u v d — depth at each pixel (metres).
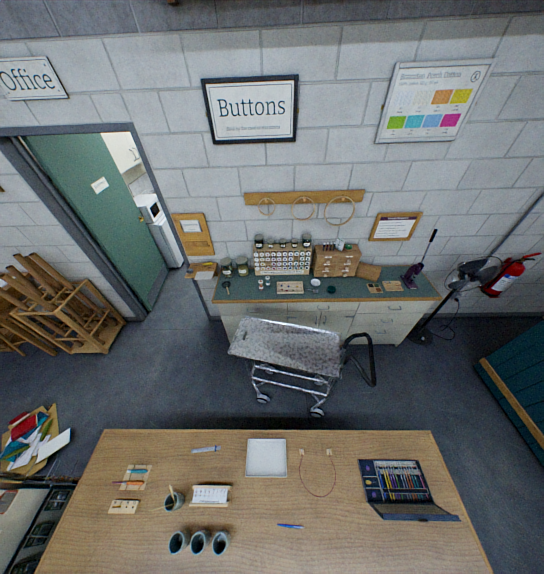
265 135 1.326
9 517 0.888
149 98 1.215
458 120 1.264
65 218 1.796
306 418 1.944
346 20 1.008
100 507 0.945
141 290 2.721
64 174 1.756
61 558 0.846
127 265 2.478
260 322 1.632
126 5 0.983
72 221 1.857
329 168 1.468
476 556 0.816
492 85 1.162
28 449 1.819
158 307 2.977
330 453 1.045
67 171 1.785
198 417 1.979
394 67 1.112
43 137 1.604
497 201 1.621
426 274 2.167
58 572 0.821
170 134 1.339
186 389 2.164
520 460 1.687
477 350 2.364
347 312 1.946
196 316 2.839
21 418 1.920
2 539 0.865
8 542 0.883
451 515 0.779
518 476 1.621
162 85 1.176
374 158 1.421
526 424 1.730
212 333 2.638
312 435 1.110
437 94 1.182
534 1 0.964
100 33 1.044
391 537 0.857
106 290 2.389
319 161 1.438
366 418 1.929
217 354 2.432
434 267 2.098
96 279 2.265
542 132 1.310
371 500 0.931
